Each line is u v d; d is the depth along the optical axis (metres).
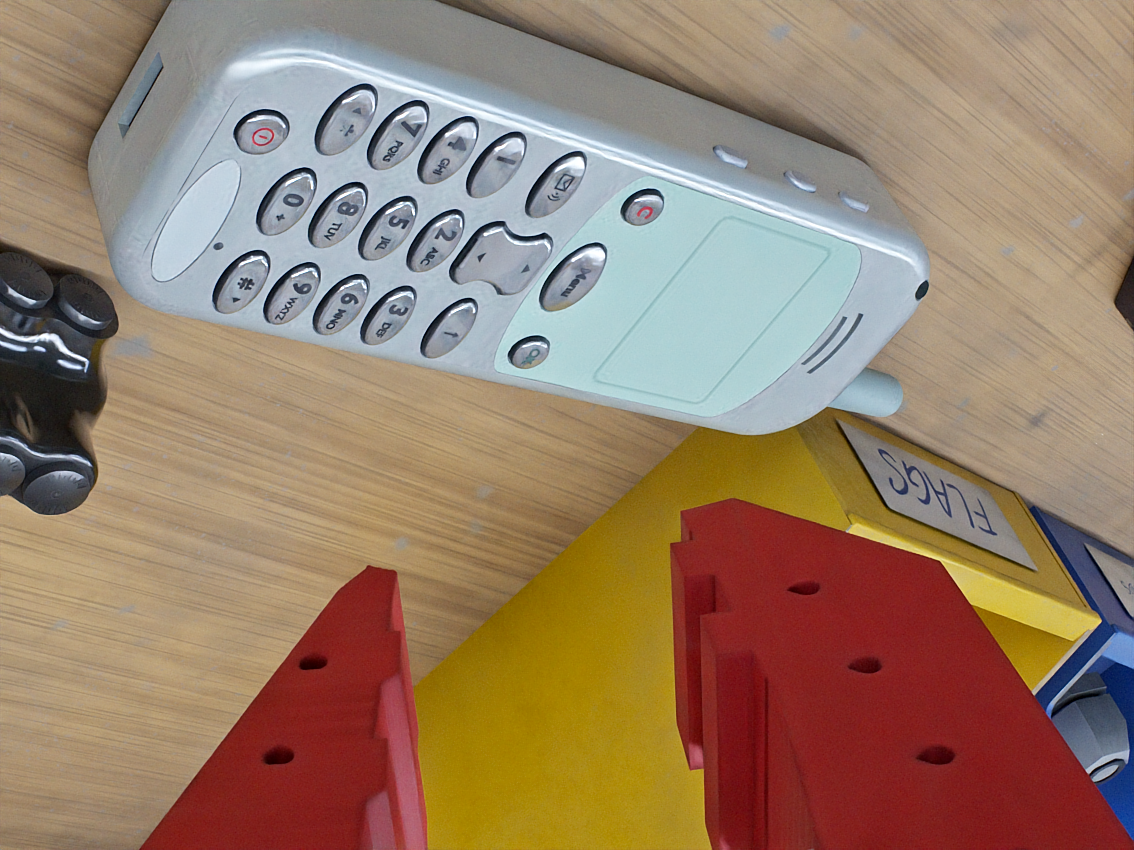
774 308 0.272
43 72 0.220
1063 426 0.378
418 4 0.227
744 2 0.254
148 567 0.303
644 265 0.254
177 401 0.274
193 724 0.344
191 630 0.321
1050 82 0.291
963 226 0.313
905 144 0.290
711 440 0.327
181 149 0.209
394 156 0.220
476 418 0.304
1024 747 0.094
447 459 0.310
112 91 0.226
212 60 0.205
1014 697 0.099
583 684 0.332
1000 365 0.351
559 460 0.322
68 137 0.229
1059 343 0.353
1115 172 0.317
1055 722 0.445
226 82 0.204
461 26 0.230
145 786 0.355
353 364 0.283
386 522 0.317
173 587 0.309
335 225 0.225
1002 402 0.362
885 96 0.280
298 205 0.220
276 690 0.107
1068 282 0.338
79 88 0.224
